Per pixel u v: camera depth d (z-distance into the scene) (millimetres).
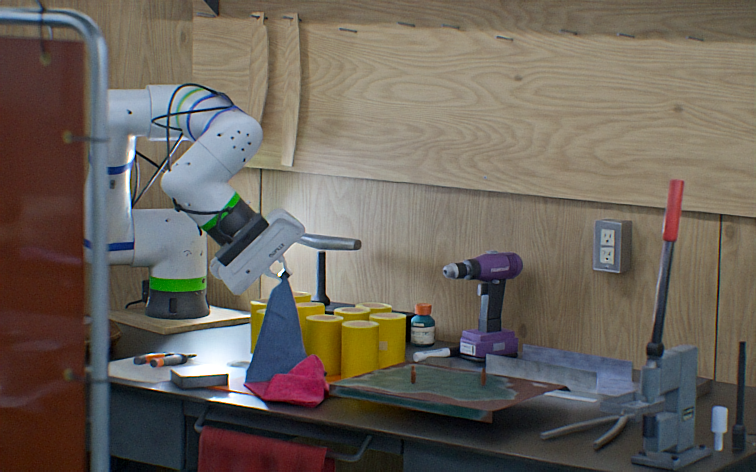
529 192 4619
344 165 4894
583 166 4535
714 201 4368
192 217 4251
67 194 2675
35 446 2756
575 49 4515
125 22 5253
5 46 2709
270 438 4112
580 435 3932
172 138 4643
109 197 4749
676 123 4398
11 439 2780
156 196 5257
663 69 4402
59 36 5385
